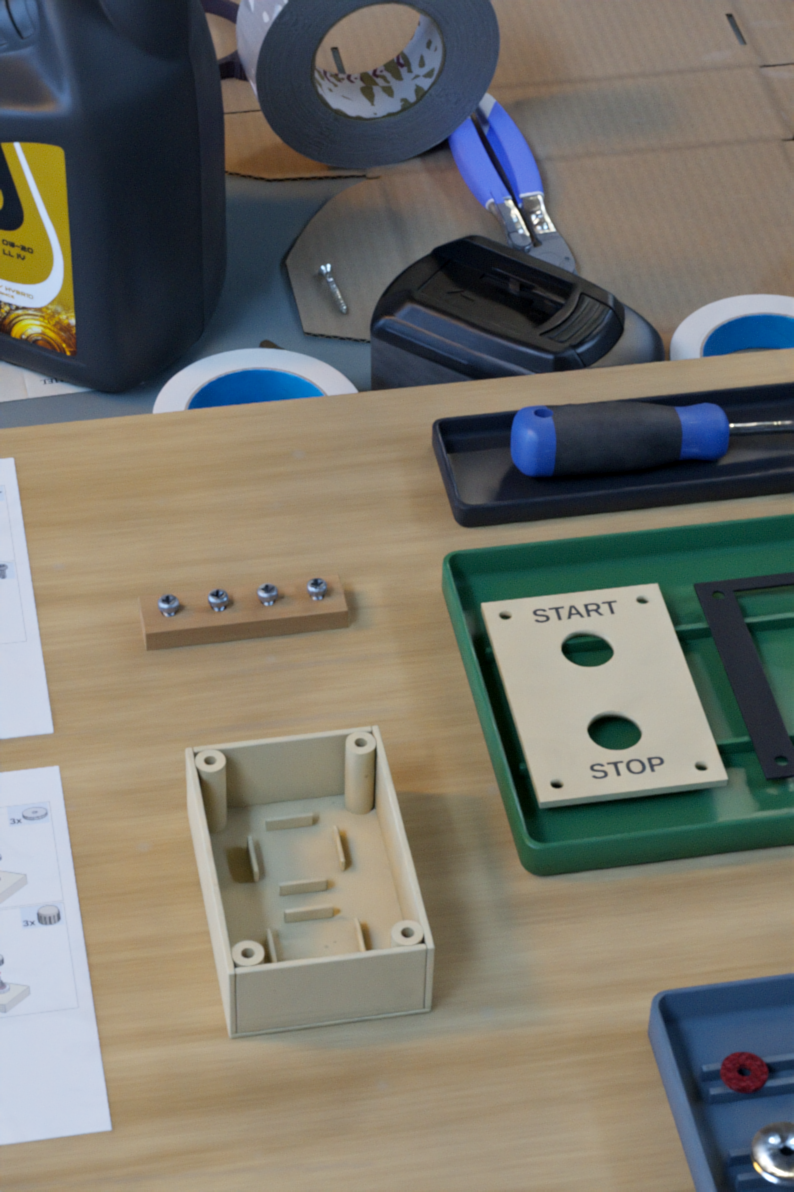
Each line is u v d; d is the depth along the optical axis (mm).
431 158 1803
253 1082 1163
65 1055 1170
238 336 1682
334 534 1389
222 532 1388
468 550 1353
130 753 1287
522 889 1237
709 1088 1162
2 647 1330
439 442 1416
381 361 1618
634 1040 1182
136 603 1353
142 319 1602
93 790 1271
